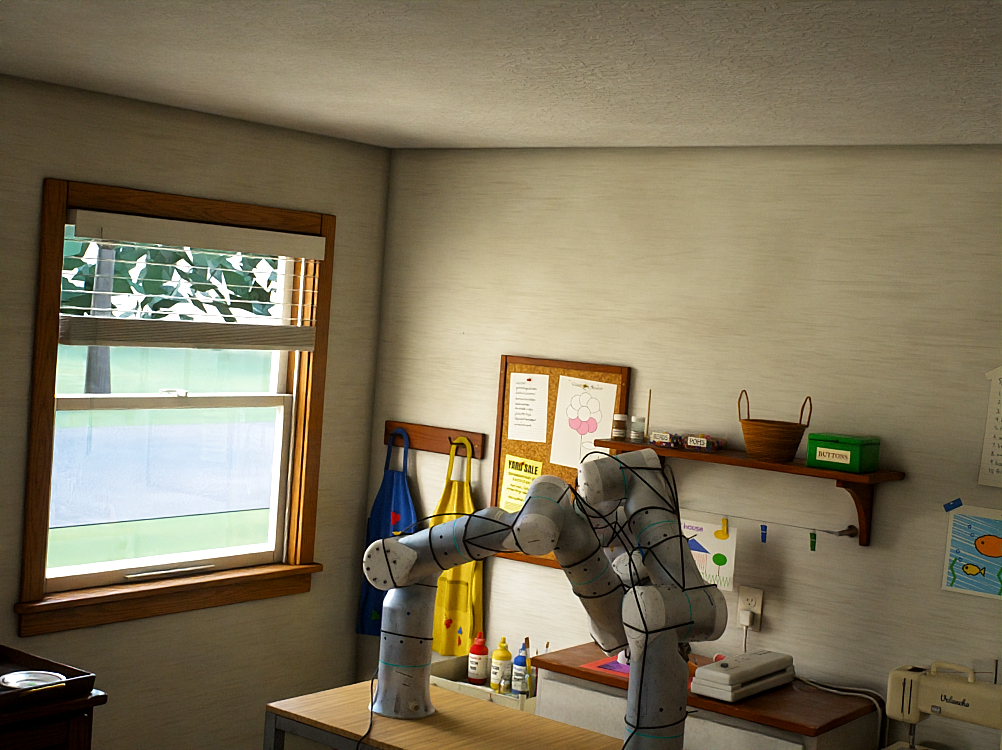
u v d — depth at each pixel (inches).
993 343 141.59
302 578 180.57
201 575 169.29
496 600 177.14
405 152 186.28
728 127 143.05
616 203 167.35
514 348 175.81
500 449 176.32
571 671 150.01
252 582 173.91
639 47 103.47
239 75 131.64
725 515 155.23
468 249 180.10
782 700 142.80
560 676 152.36
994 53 96.34
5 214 144.02
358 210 183.78
